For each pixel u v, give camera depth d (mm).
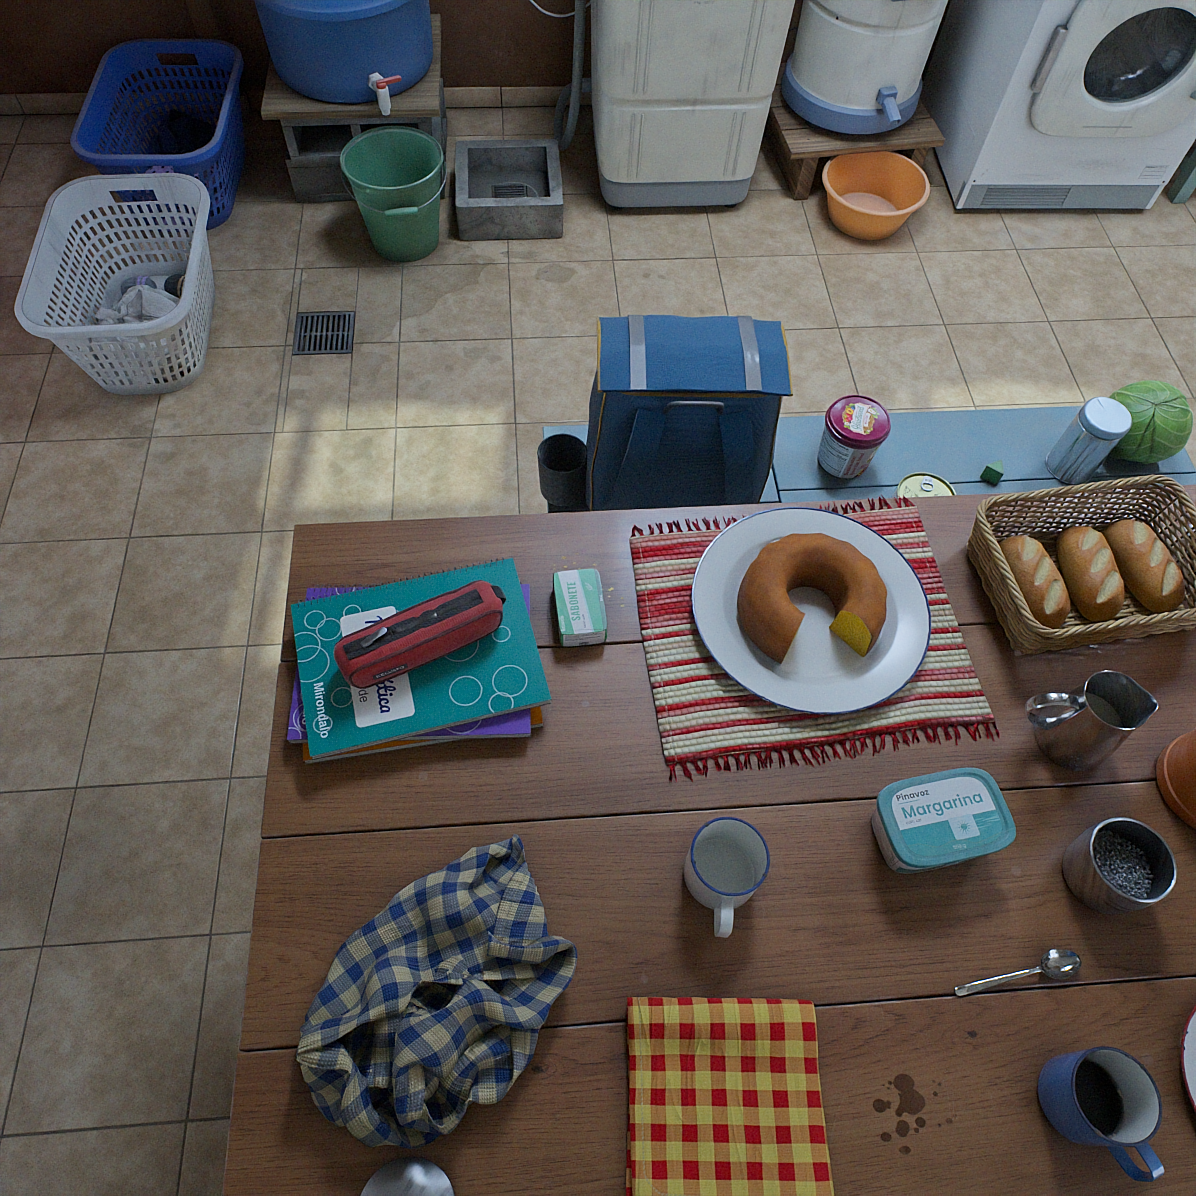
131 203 2393
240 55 2632
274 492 2196
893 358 2479
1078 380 2458
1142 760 1090
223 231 2655
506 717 1066
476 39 2809
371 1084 860
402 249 2565
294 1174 857
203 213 2285
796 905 994
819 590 1187
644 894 995
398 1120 834
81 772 1837
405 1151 869
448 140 2900
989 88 2549
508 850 999
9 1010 1617
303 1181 855
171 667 1958
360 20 2283
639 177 2622
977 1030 937
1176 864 1029
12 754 1851
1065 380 2457
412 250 2576
